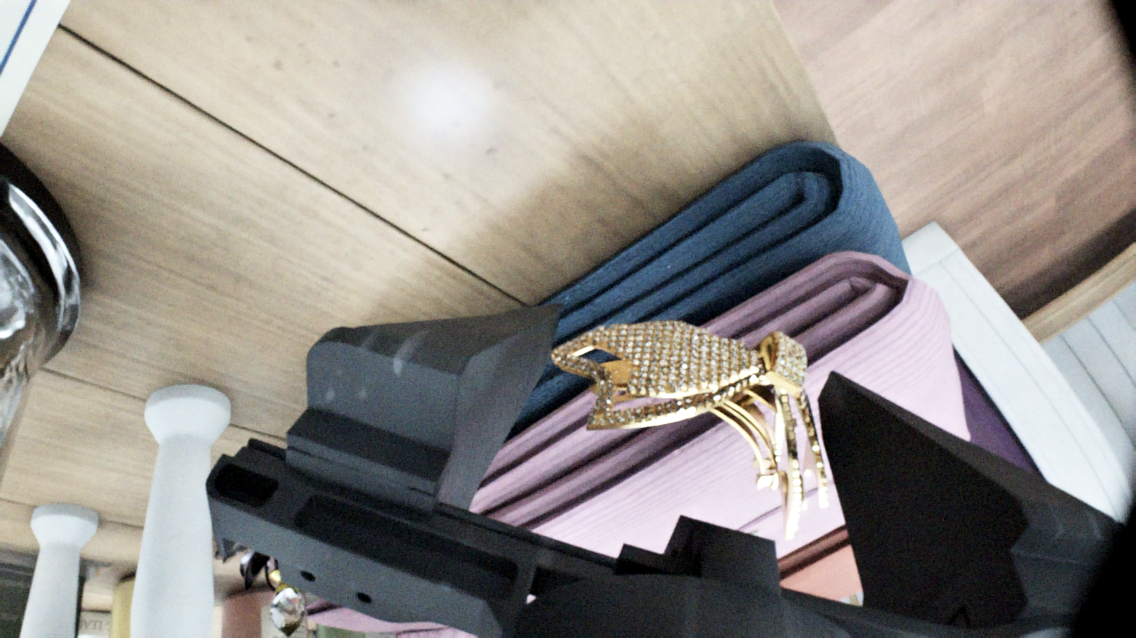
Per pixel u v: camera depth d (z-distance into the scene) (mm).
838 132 1342
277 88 190
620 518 235
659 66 210
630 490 223
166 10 165
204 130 196
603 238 273
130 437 323
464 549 102
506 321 138
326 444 107
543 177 239
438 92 202
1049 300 2308
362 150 213
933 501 105
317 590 118
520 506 249
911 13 1125
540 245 268
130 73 177
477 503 261
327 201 227
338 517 109
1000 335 1463
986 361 1465
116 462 341
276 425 340
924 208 1626
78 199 205
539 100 211
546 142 226
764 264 233
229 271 245
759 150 249
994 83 1307
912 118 1349
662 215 268
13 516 371
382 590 100
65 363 268
